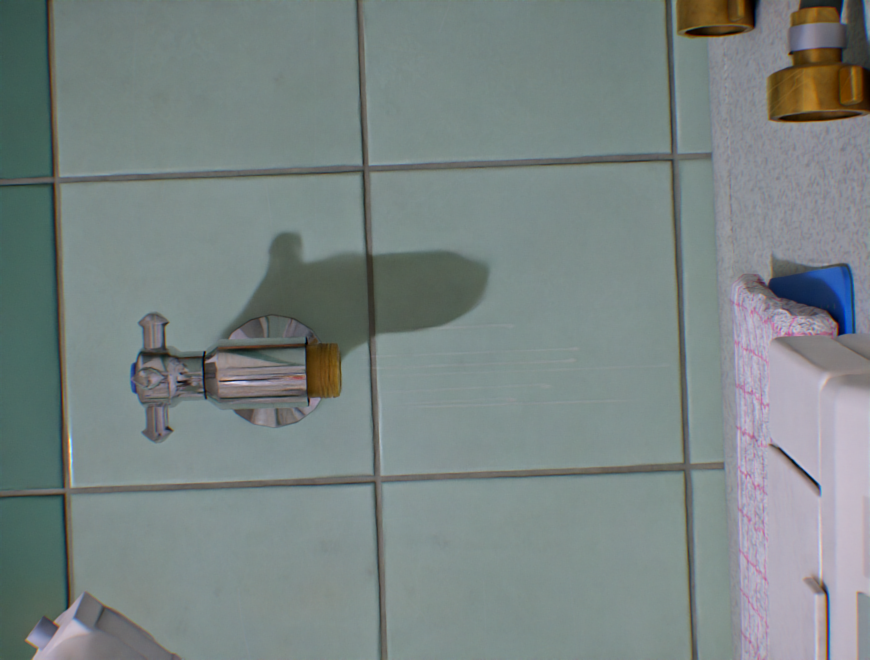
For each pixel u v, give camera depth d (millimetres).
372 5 883
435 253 882
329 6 883
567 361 881
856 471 393
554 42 884
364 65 885
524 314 881
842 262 626
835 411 399
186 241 881
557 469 883
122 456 879
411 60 883
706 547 880
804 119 599
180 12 883
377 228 882
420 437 880
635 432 881
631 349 882
